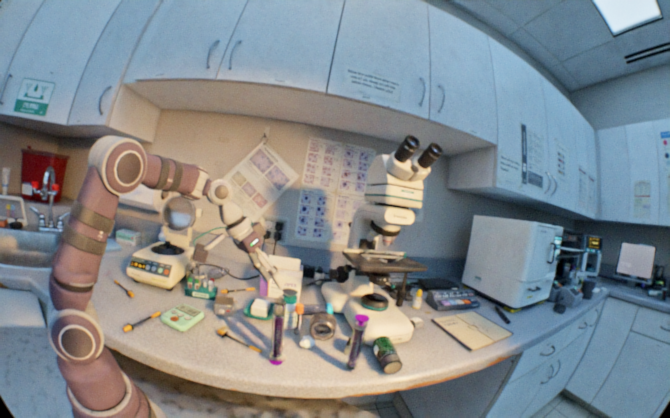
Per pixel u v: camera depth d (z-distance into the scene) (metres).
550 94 0.807
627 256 0.598
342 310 0.559
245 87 0.594
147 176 0.198
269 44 0.561
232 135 0.854
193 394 0.270
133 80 0.496
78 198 0.120
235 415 0.257
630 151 0.632
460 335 0.460
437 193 1.020
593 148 0.945
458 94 0.674
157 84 0.540
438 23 0.663
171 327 0.334
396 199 0.476
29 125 0.314
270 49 0.562
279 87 0.590
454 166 0.982
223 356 0.310
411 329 0.448
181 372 0.250
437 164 1.018
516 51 1.164
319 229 0.923
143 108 0.655
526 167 0.744
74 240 0.108
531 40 1.034
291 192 0.902
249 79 0.555
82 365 0.081
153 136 0.776
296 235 0.907
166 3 0.493
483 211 1.079
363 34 0.611
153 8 0.467
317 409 0.318
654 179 0.422
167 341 0.290
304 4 0.574
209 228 0.844
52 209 0.425
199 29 0.516
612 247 0.880
